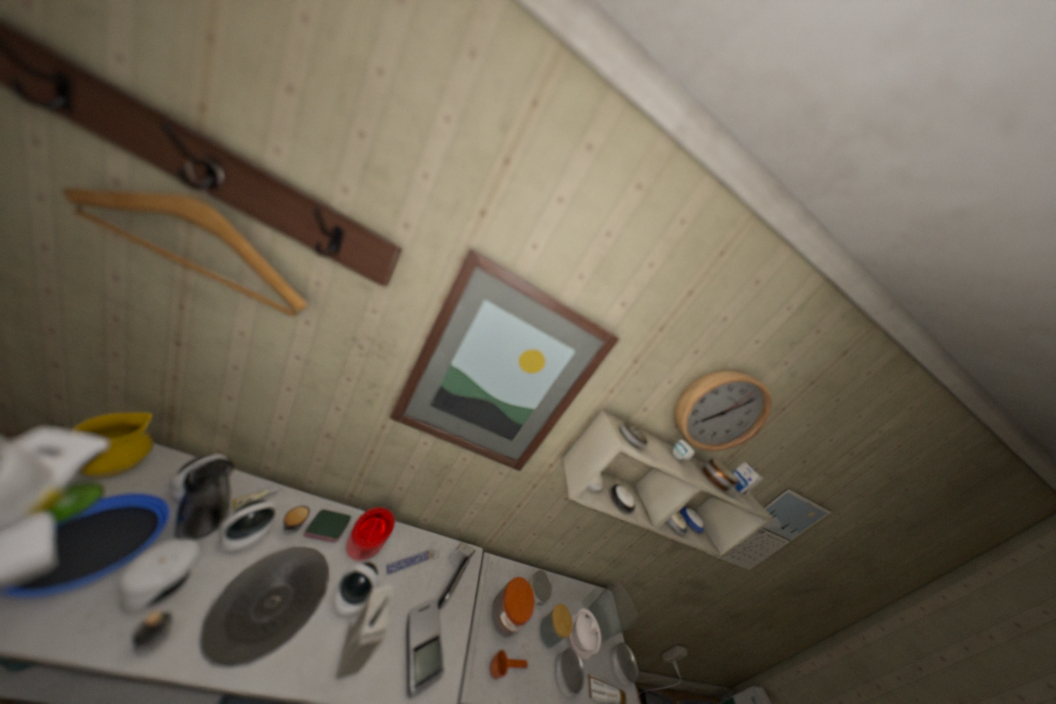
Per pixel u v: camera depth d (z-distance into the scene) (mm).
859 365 668
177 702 593
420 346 593
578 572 968
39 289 509
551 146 459
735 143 447
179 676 421
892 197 378
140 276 509
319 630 539
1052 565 942
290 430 666
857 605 1185
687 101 422
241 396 622
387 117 433
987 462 841
